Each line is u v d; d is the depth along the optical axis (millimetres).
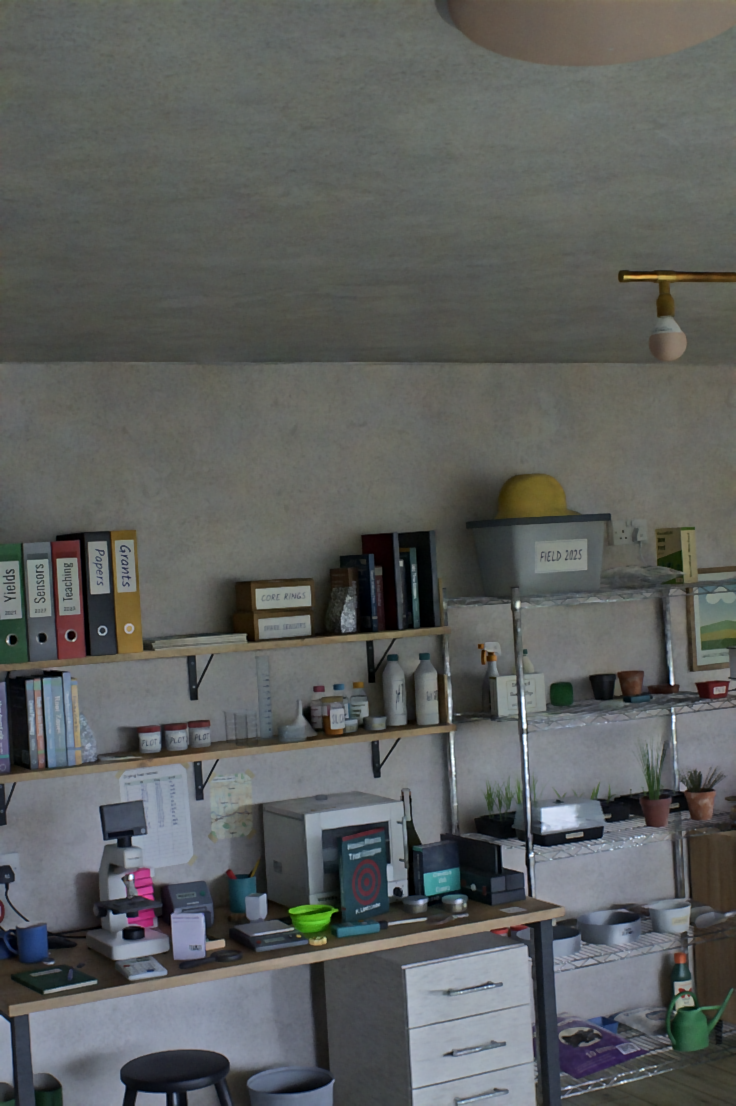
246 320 4142
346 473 5172
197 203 2754
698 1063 5173
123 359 4780
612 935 5105
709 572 5803
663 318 3514
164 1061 4408
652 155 2589
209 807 4933
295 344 4667
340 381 5171
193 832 4907
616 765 5623
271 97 2142
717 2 1661
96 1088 4748
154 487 4877
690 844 5728
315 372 5131
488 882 4699
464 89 2156
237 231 3010
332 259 3353
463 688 5350
